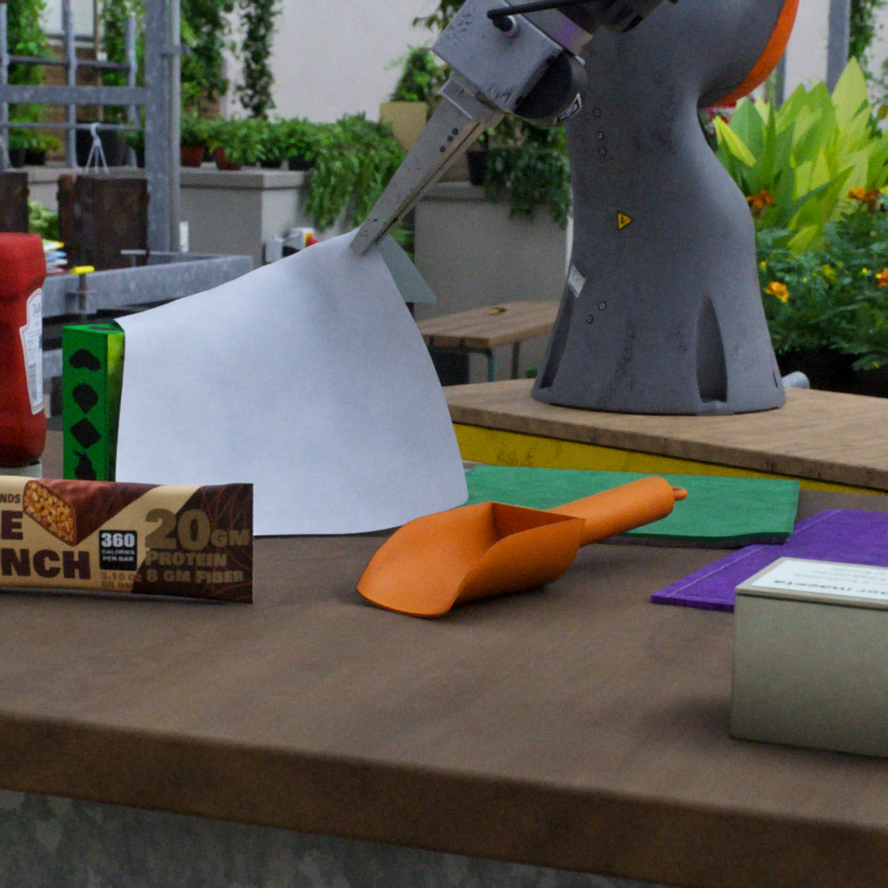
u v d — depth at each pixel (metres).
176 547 1.077
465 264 8.363
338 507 1.273
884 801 0.783
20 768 0.880
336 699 0.907
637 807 0.787
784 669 0.848
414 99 11.713
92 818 0.912
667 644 1.014
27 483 1.085
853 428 1.896
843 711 0.840
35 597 1.088
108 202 4.408
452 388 2.126
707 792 0.790
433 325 6.485
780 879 0.771
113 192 4.414
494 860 0.848
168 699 0.902
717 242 1.977
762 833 0.771
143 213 4.478
